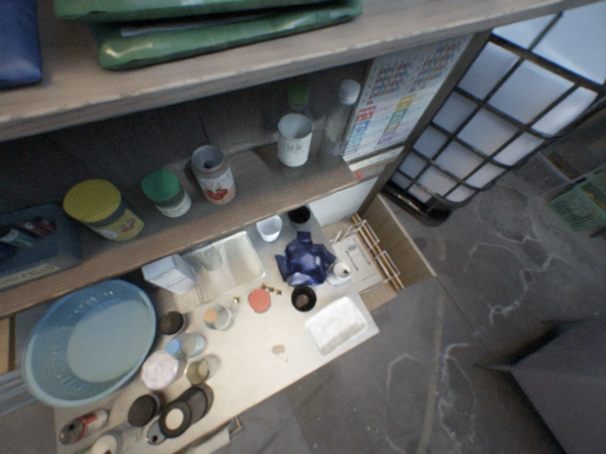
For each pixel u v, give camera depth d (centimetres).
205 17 20.8
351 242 131.7
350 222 143.0
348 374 149.0
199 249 87.5
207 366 65.5
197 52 20.3
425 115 84.2
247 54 21.7
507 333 167.5
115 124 41.7
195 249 89.5
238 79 21.3
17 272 39.8
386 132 81.4
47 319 67.9
